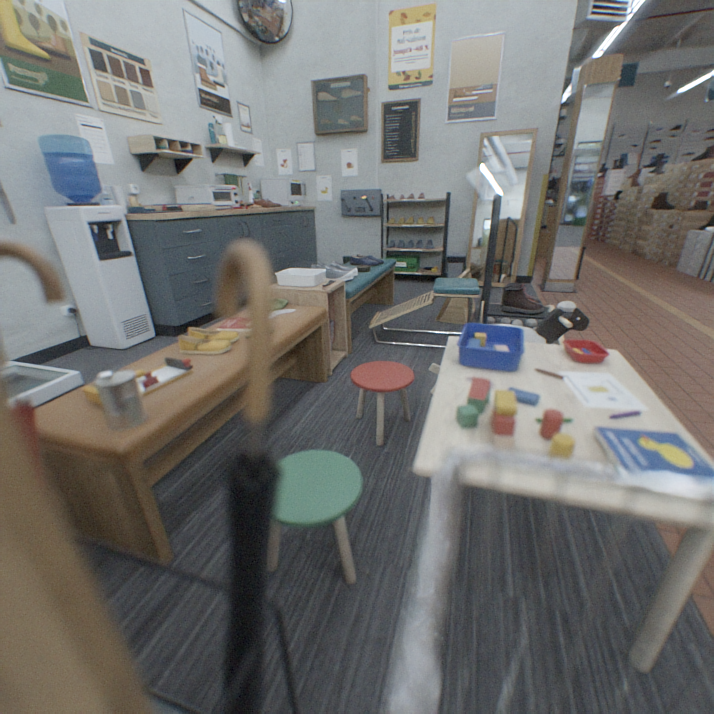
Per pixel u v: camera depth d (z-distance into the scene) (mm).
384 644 870
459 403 957
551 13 3476
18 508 163
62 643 193
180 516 1239
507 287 2715
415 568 1047
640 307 3405
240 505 355
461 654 847
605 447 751
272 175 4891
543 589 983
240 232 3449
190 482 1389
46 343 2492
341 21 4001
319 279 2131
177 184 3407
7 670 252
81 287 2514
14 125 2204
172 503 1294
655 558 1060
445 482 248
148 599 981
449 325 3039
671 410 1780
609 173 9349
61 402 1067
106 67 2665
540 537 1133
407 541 1130
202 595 987
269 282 318
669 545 1098
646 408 915
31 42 2233
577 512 1219
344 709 760
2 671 258
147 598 983
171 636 895
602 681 795
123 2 2753
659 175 6580
